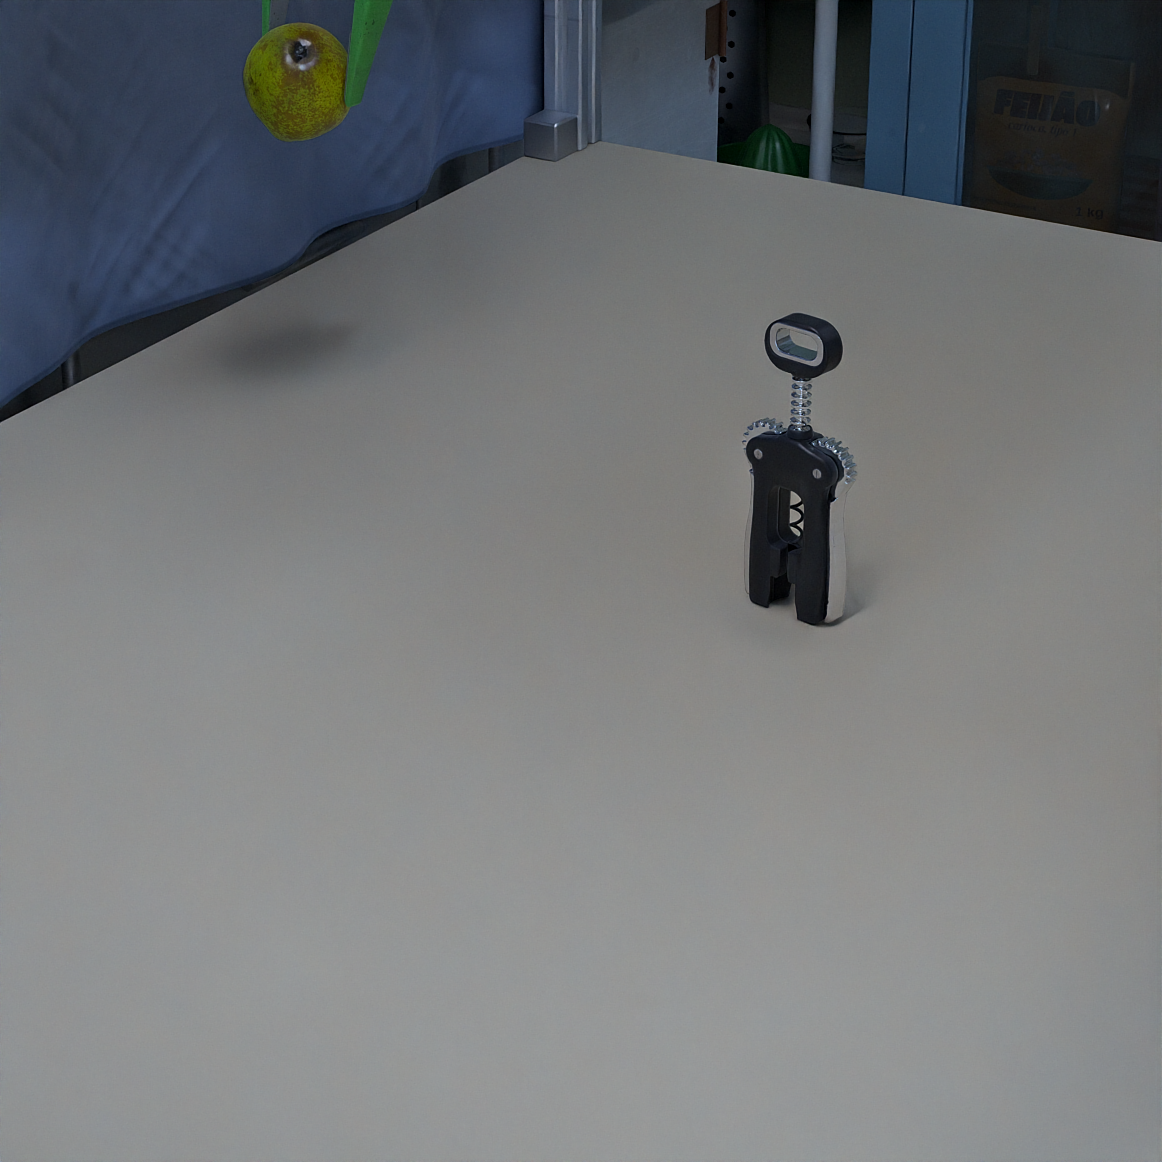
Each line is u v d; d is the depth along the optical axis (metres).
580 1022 1.096
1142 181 2.919
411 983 1.119
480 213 1.925
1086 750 1.283
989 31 2.882
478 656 1.361
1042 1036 1.089
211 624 1.390
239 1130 1.036
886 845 1.211
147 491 1.526
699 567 1.447
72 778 1.258
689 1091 1.057
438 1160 1.021
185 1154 1.023
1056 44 2.994
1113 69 2.689
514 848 1.208
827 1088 1.059
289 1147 1.027
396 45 1.888
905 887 1.182
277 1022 1.095
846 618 1.397
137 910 1.164
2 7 1.551
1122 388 1.657
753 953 1.138
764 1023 1.096
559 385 1.659
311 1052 1.078
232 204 1.776
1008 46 2.724
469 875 1.189
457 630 1.385
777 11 3.154
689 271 1.827
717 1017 1.099
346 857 1.201
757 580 1.403
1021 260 1.847
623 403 1.635
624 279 1.814
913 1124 1.040
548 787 1.253
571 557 1.457
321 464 1.558
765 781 1.258
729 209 1.934
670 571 1.443
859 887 1.181
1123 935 1.150
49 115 1.619
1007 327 1.742
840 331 1.735
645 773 1.264
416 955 1.136
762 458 1.375
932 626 1.390
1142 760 1.275
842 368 1.683
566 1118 1.043
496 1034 1.089
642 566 1.448
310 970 1.127
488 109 2.038
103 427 1.602
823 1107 1.049
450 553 1.460
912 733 1.296
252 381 1.663
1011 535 1.481
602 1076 1.065
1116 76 2.690
